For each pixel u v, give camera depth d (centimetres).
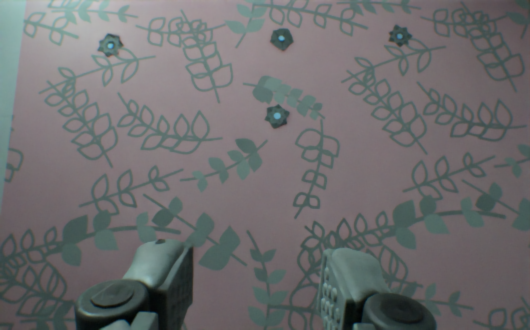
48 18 31.2
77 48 30.6
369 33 31.5
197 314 25.8
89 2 31.6
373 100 30.0
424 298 26.4
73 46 30.6
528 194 28.4
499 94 30.4
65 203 27.5
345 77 30.4
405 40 31.4
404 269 26.8
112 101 29.5
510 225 27.8
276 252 26.9
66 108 29.3
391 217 27.7
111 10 31.5
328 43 31.2
